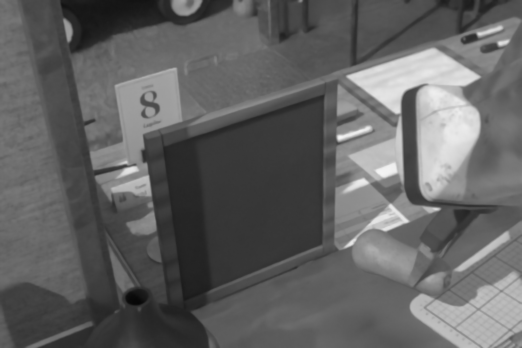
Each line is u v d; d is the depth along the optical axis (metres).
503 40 1.994
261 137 1.201
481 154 0.610
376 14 3.807
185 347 0.768
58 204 1.025
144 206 1.553
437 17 3.759
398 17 3.774
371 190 1.565
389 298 1.116
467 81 1.857
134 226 1.507
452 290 1.120
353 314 1.094
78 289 1.113
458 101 0.634
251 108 1.156
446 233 0.883
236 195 1.237
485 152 0.605
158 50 3.623
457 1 3.753
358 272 1.159
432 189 0.658
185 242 1.235
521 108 0.554
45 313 1.106
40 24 0.867
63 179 0.982
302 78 3.360
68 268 1.085
